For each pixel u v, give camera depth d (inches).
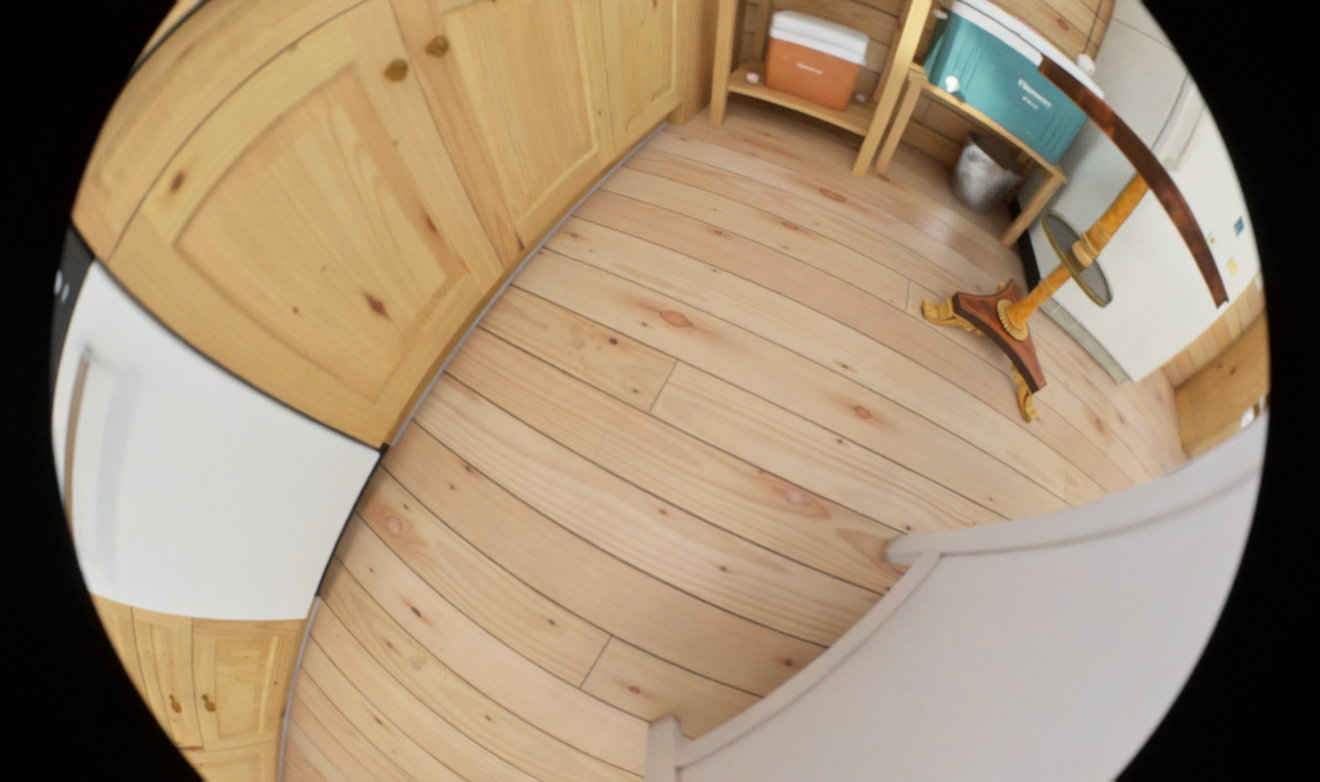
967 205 41.41
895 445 27.46
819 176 41.84
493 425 28.53
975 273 35.93
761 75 44.15
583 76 24.85
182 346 6.70
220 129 4.84
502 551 24.45
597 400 29.41
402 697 18.18
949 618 11.37
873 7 31.18
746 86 41.74
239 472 11.08
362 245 16.00
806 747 9.67
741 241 36.37
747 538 24.95
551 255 35.78
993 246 38.54
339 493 19.52
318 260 13.61
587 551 24.65
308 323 14.42
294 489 15.43
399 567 23.29
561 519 25.59
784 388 29.72
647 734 18.60
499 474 26.89
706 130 45.92
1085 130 18.30
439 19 11.46
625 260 35.29
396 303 20.32
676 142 44.37
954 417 28.28
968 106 26.84
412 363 23.80
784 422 28.53
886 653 12.72
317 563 17.96
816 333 31.87
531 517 25.59
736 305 33.05
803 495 26.12
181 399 6.93
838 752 8.24
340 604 21.10
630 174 41.20
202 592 7.03
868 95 45.27
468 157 19.92
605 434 28.27
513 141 22.69
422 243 20.21
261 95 5.88
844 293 33.79
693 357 30.91
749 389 29.71
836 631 21.59
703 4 31.47
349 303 16.76
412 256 19.93
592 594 23.35
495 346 31.53
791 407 29.04
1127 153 5.73
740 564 24.18
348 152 12.22
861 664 13.33
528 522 25.43
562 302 33.33
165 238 4.34
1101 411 27.44
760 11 39.08
